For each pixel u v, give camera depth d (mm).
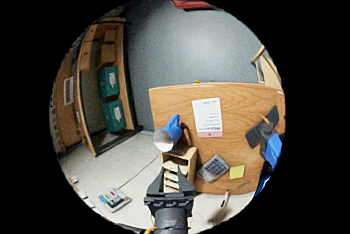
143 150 1187
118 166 919
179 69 1169
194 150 456
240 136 357
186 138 491
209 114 404
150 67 1352
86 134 933
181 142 511
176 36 1043
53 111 673
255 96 287
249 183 352
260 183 243
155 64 1302
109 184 666
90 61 1398
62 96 968
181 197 135
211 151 442
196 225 285
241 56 761
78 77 787
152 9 995
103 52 1134
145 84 1471
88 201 339
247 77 805
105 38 1096
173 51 1131
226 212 304
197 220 332
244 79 832
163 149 431
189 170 426
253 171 337
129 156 1087
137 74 1495
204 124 426
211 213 356
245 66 777
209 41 887
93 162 948
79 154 1075
